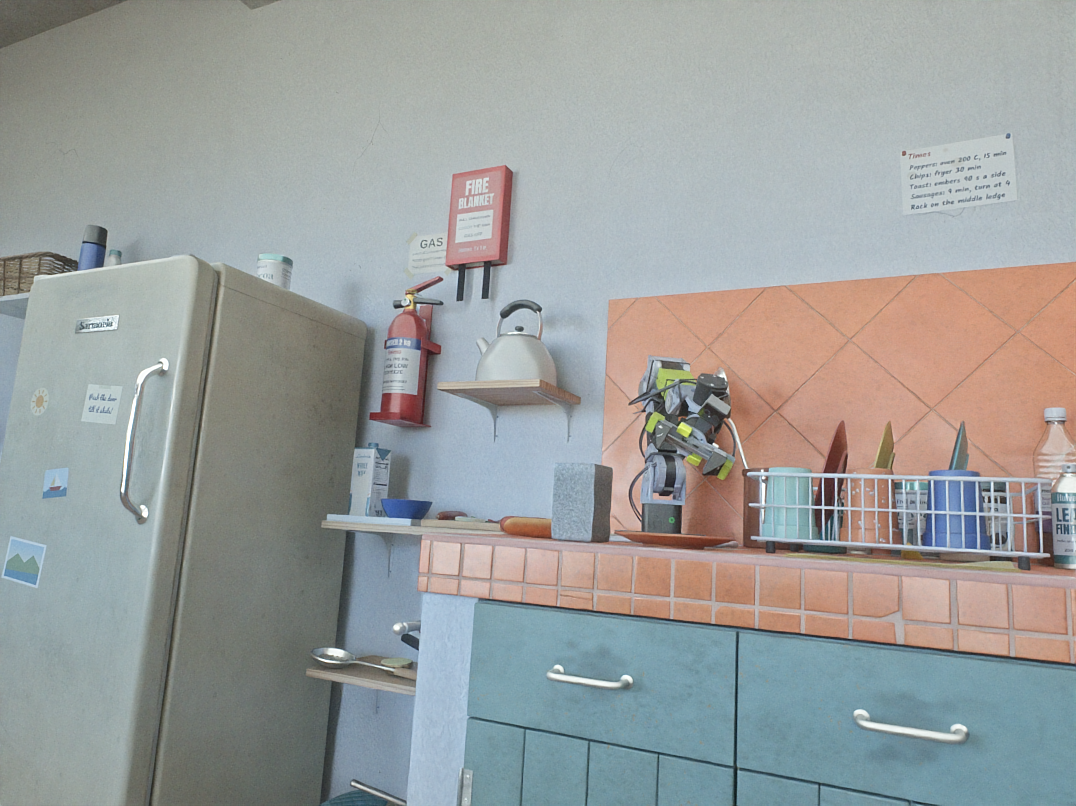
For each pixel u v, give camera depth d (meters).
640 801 0.931
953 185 1.592
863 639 0.860
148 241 2.737
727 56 1.869
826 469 1.133
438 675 1.105
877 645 0.865
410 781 1.095
